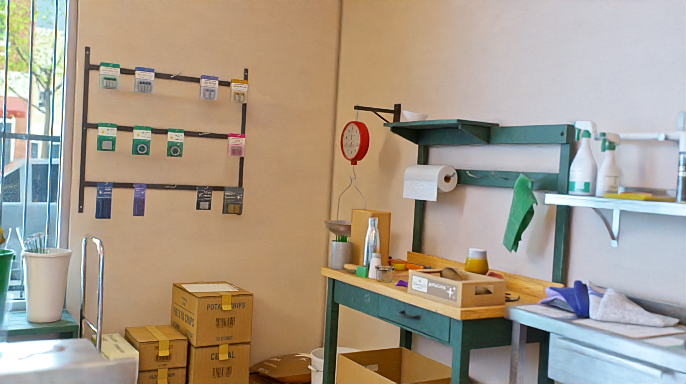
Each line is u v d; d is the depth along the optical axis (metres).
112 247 3.634
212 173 3.892
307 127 4.186
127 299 3.689
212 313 3.427
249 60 3.969
